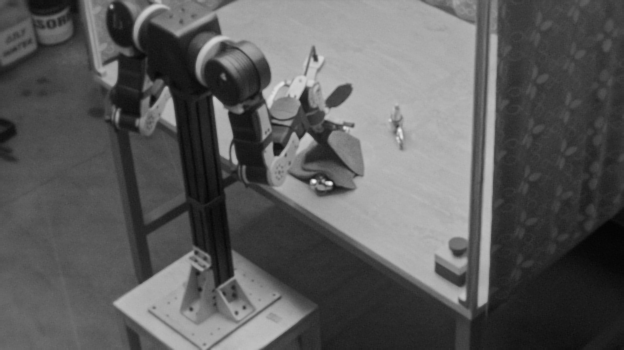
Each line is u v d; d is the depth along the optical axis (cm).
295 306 283.8
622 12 231.3
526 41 207.7
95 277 364.5
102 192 396.6
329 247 371.1
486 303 245.0
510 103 214.2
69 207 391.2
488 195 270.7
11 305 356.2
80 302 356.2
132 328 286.2
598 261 360.9
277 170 243.3
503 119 215.6
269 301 284.1
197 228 270.0
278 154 245.4
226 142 290.2
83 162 409.9
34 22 464.4
